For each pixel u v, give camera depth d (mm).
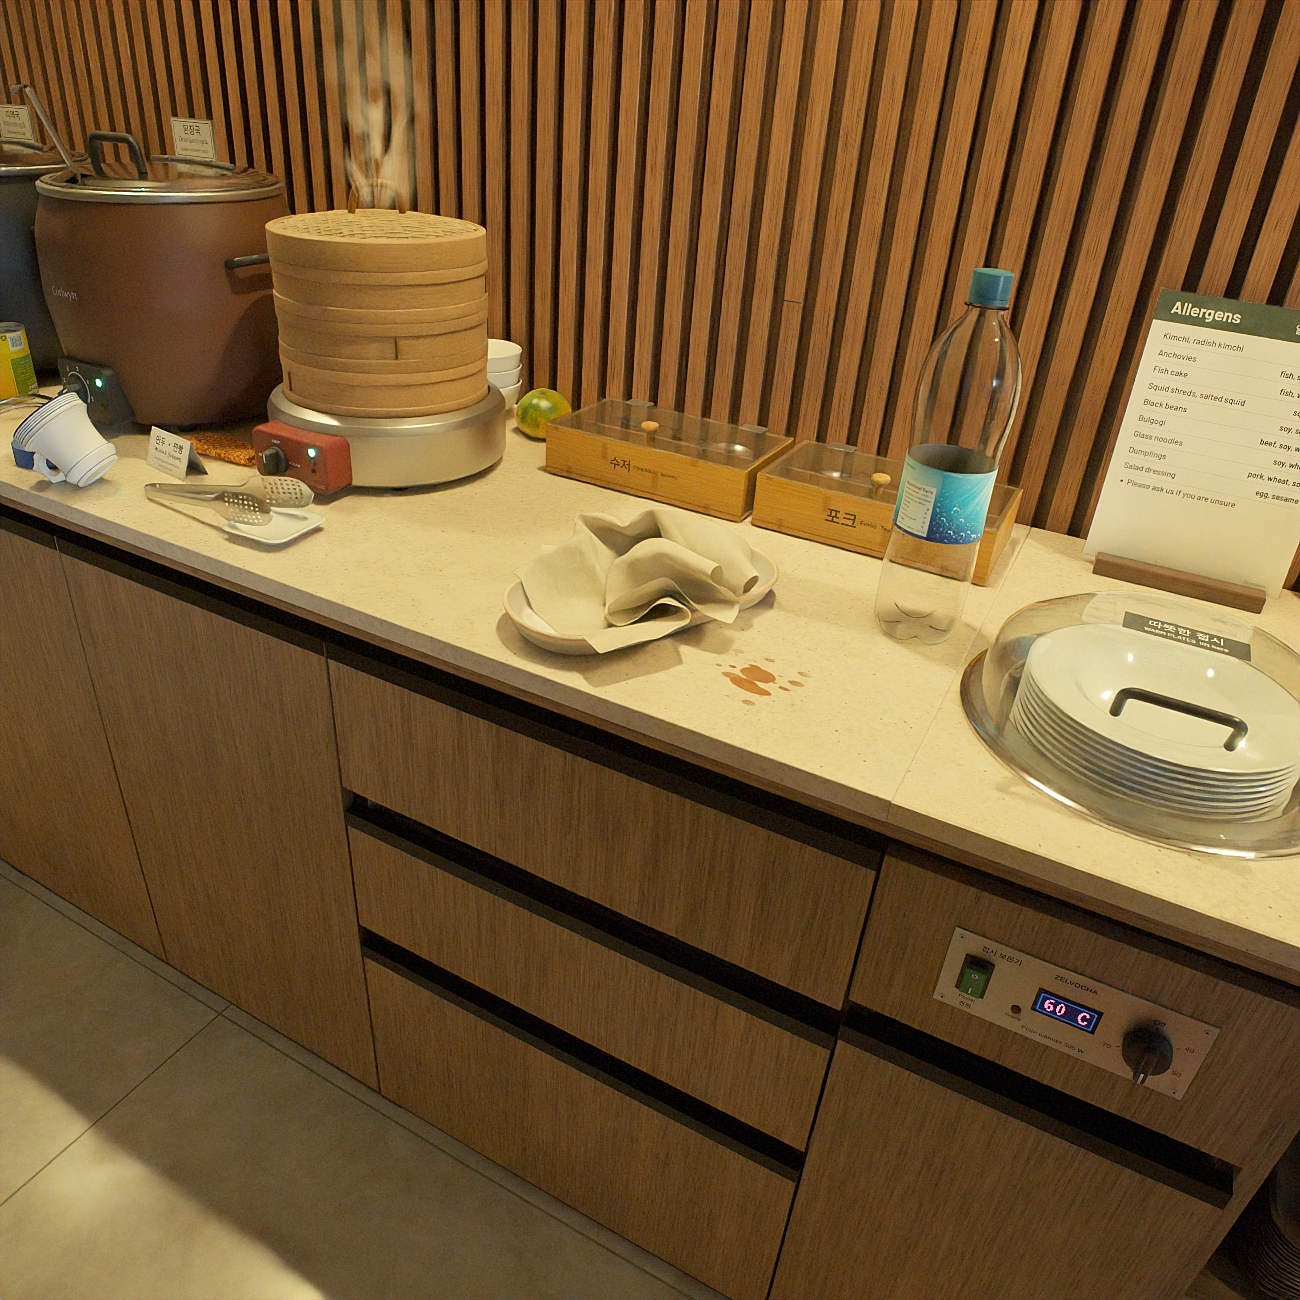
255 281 1252
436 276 1090
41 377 1508
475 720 953
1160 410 1060
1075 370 1146
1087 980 742
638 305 1362
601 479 1237
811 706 835
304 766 1130
